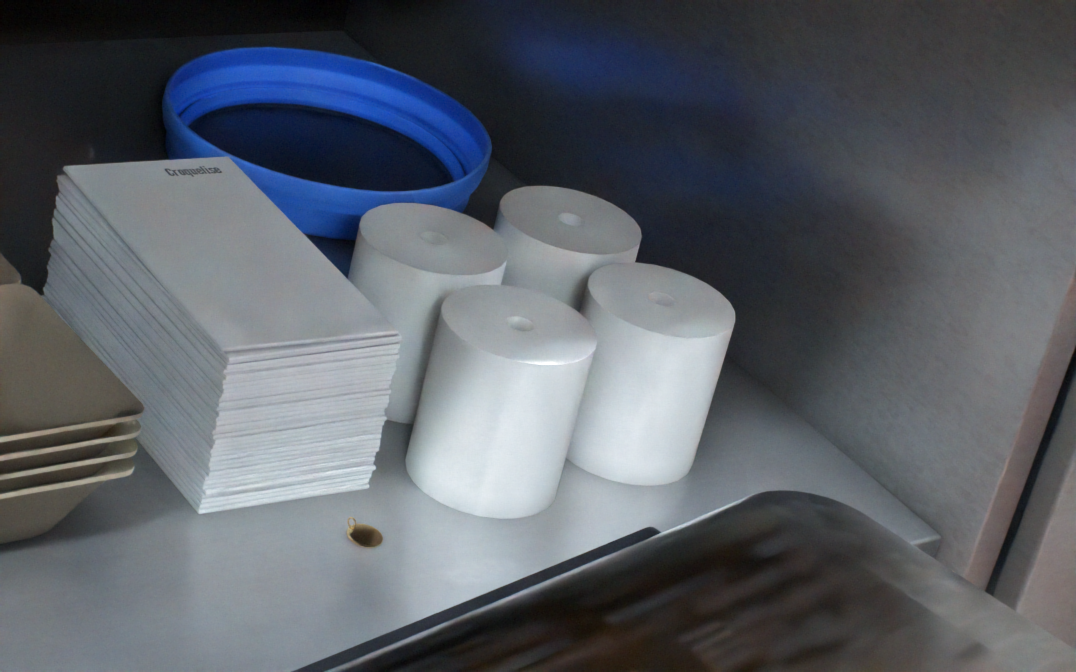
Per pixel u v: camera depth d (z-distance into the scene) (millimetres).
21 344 1059
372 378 1093
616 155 1376
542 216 1222
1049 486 1175
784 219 1272
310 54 1457
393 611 1044
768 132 1275
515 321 1126
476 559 1093
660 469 1179
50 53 1455
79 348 1037
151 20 1503
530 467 1118
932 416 1200
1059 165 1119
